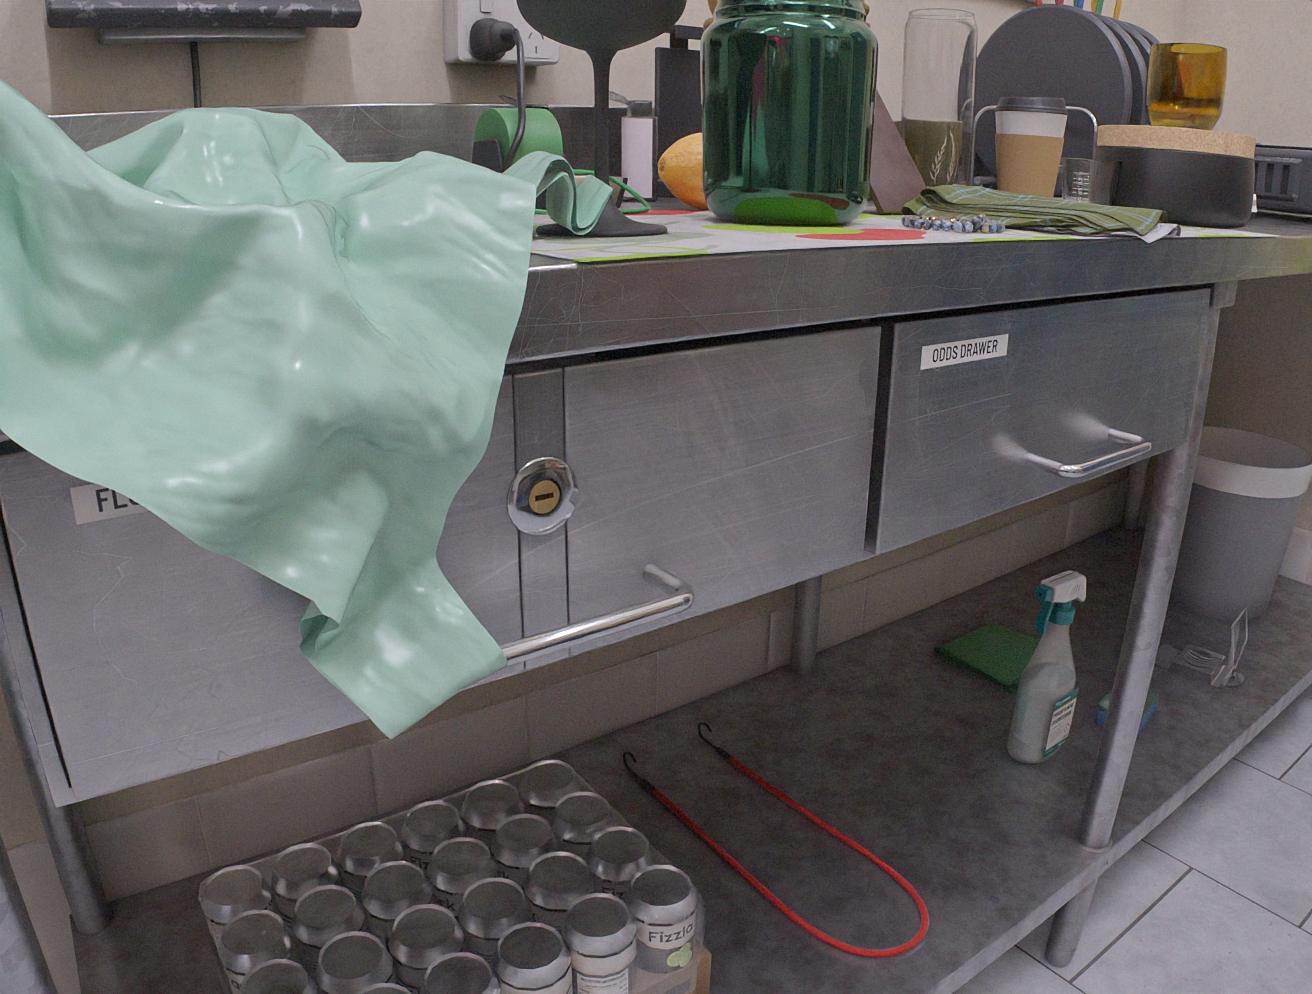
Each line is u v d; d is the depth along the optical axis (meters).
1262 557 1.506
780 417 0.507
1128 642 0.952
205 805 0.982
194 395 0.283
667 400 0.460
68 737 0.335
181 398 0.282
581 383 0.430
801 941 0.913
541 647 0.406
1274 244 0.818
